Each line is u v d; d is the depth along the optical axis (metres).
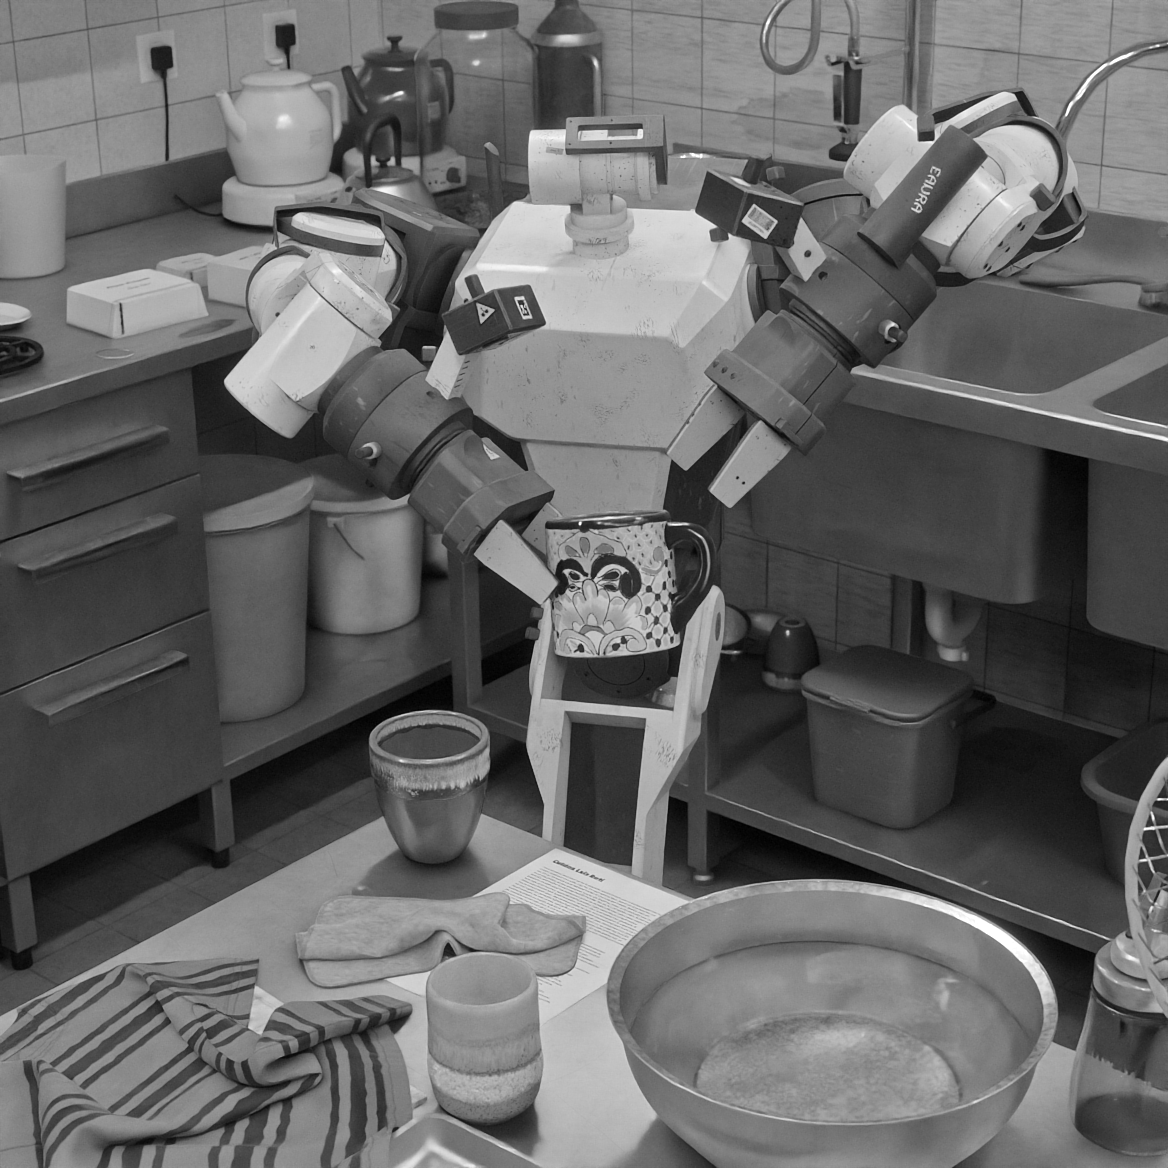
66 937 3.556
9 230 3.696
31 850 3.404
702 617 2.333
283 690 3.850
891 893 1.691
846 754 3.479
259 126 3.945
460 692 3.898
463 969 1.633
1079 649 3.824
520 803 3.936
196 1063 1.679
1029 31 3.546
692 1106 1.480
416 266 2.156
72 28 3.901
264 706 3.834
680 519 2.209
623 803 2.342
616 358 2.094
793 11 3.813
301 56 4.305
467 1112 1.596
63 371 3.266
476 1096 1.588
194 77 4.124
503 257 2.131
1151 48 3.195
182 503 3.470
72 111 3.941
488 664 4.461
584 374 2.111
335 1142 1.581
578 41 3.996
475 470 1.646
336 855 1.972
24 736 3.343
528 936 1.833
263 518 3.681
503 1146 1.551
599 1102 1.638
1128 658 3.768
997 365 3.575
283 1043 1.638
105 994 1.773
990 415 3.024
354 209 1.950
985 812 3.522
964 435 3.113
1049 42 3.530
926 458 3.167
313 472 4.175
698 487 2.196
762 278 2.129
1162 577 2.987
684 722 2.290
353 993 1.773
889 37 3.709
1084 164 3.553
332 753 4.121
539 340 2.103
